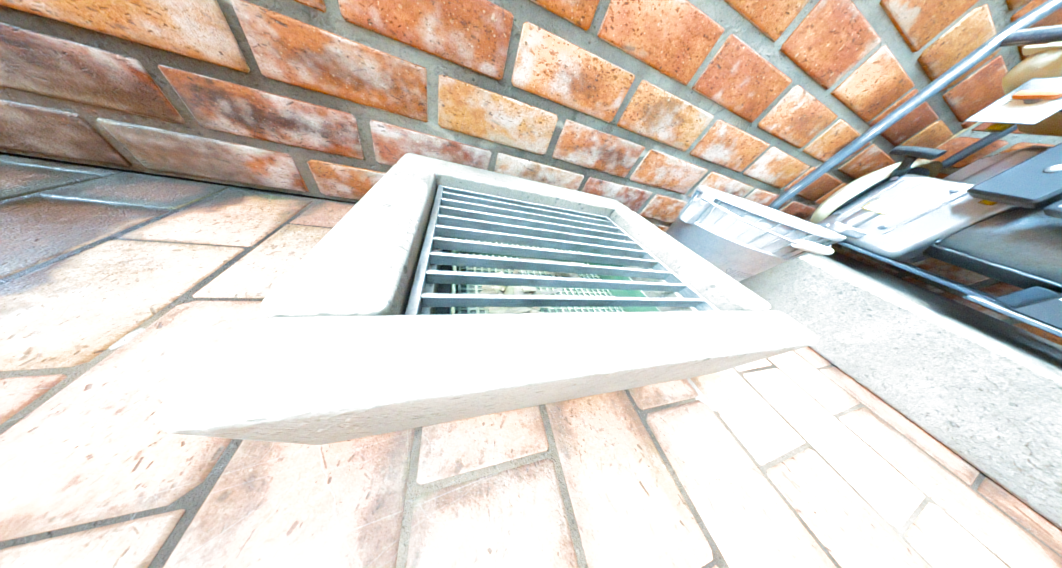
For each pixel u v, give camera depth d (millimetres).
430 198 301
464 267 378
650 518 189
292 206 403
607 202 519
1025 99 363
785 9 347
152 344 191
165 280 238
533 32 318
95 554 116
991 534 261
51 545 115
